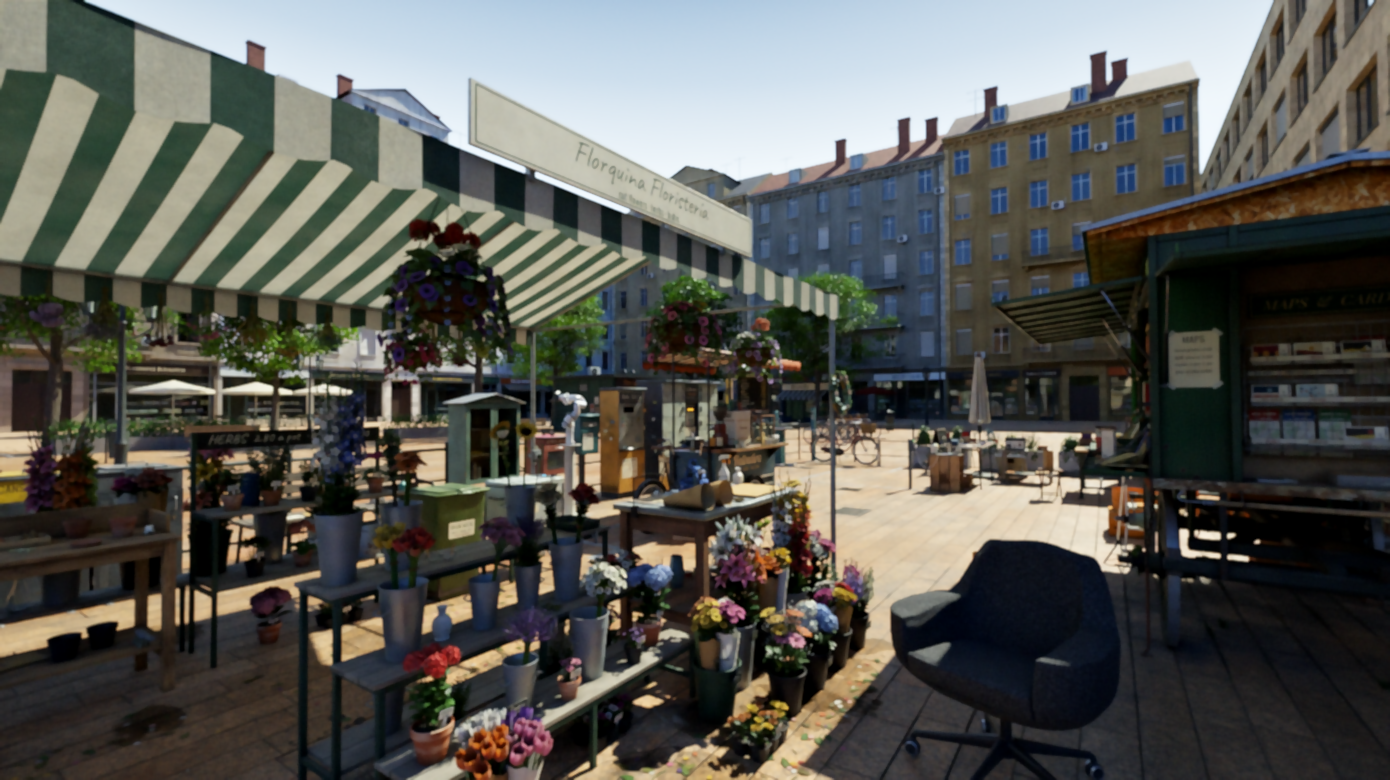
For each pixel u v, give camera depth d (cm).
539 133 199.6
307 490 394.3
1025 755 229.9
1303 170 288.1
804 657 313.3
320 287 421.4
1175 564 330.2
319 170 311.0
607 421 956.5
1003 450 1127.6
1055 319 476.5
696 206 275.9
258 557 370.4
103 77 115.0
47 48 108.9
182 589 366.6
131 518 324.9
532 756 190.5
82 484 334.8
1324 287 310.7
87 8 113.5
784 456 1433.8
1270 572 308.9
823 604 337.6
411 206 359.0
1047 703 198.9
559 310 578.1
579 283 526.9
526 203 198.6
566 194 213.3
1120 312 464.2
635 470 973.2
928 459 1272.0
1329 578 296.9
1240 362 311.4
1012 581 258.2
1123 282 341.6
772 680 289.2
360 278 422.3
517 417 784.8
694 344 315.7
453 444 735.6
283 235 353.0
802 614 293.4
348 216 351.3
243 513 356.5
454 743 213.3
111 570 454.6
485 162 186.0
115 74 116.4
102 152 263.4
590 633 259.5
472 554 279.9
